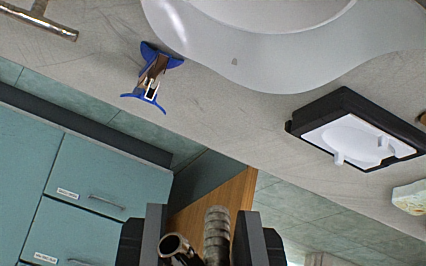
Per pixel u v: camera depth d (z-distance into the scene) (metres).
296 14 0.232
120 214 2.215
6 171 2.052
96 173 2.220
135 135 2.408
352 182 0.604
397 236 2.838
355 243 3.059
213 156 2.240
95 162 2.232
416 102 0.449
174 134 2.322
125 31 0.443
